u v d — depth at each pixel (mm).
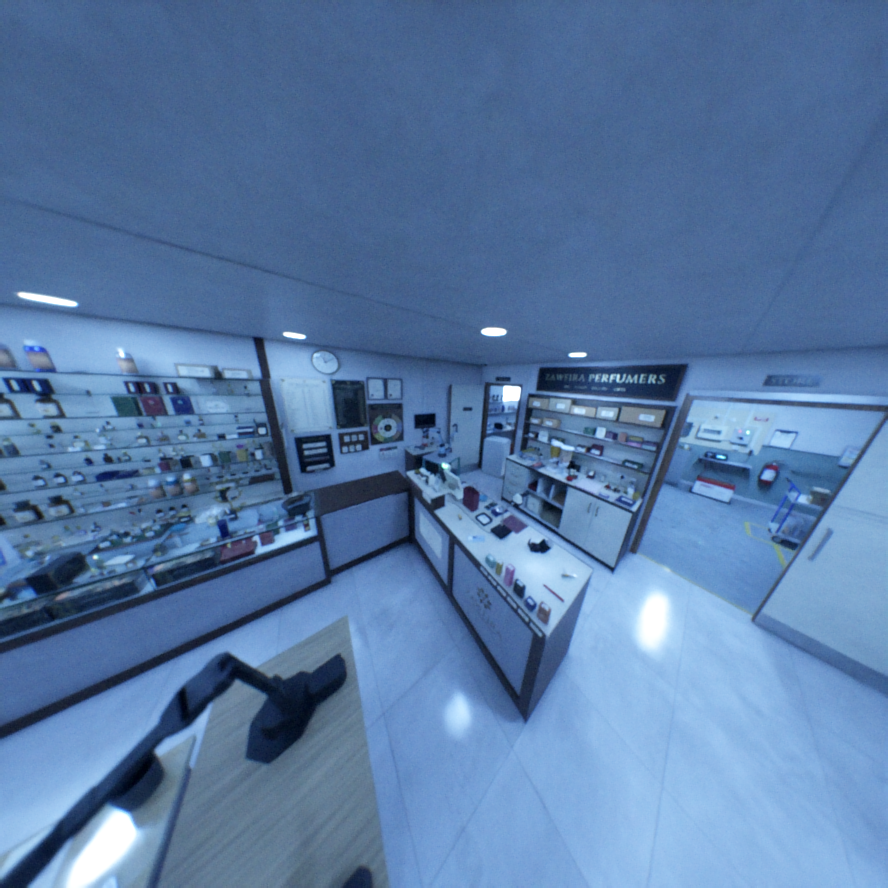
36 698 1142
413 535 2514
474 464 4849
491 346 2069
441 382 3971
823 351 1515
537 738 1211
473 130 293
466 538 1599
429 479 1991
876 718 1331
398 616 1809
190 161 361
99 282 957
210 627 1551
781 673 1541
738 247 498
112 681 1302
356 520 2098
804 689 1459
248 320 1534
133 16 214
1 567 1131
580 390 2910
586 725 1266
